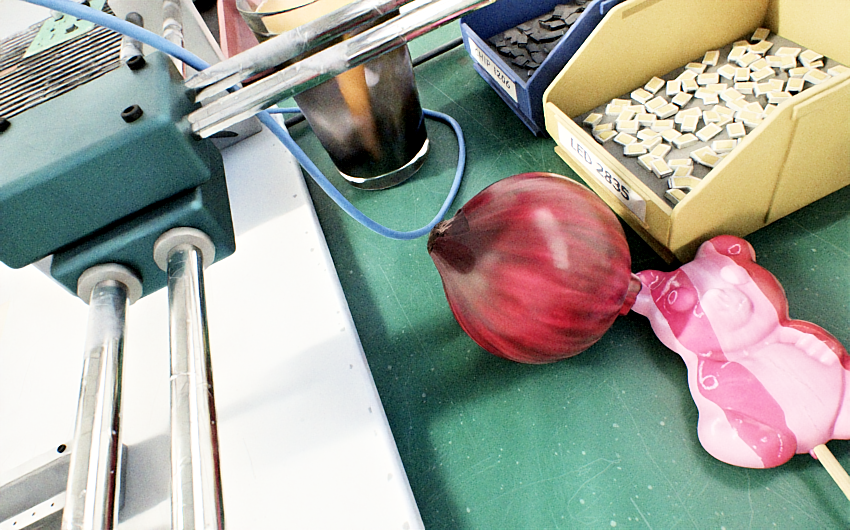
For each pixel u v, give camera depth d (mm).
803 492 170
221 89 169
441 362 237
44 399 272
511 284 177
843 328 199
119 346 136
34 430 260
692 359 192
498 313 182
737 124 250
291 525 195
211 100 356
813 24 265
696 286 198
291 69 150
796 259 222
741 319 184
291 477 207
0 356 304
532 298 175
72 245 153
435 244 196
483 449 208
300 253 289
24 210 139
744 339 185
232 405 237
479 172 311
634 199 230
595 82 279
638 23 264
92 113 149
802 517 166
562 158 296
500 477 199
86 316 305
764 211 227
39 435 257
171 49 162
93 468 111
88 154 136
